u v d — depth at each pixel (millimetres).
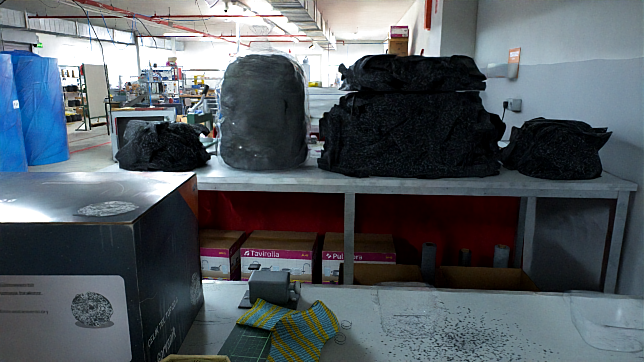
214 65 18107
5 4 8862
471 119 1730
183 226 673
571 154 1715
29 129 6683
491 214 2798
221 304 783
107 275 504
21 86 6534
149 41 15017
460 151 1724
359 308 770
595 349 657
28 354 527
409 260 2901
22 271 504
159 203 573
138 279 508
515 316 746
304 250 2447
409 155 1723
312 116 4189
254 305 760
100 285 507
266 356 632
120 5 8920
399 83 1689
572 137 1711
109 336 521
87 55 17543
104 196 593
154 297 558
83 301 511
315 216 2840
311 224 2870
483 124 1692
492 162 1762
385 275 2283
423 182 1709
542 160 1745
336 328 688
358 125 1734
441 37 4126
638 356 641
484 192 1717
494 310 764
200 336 687
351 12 9832
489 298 805
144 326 526
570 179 1713
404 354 643
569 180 1713
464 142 1716
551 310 765
